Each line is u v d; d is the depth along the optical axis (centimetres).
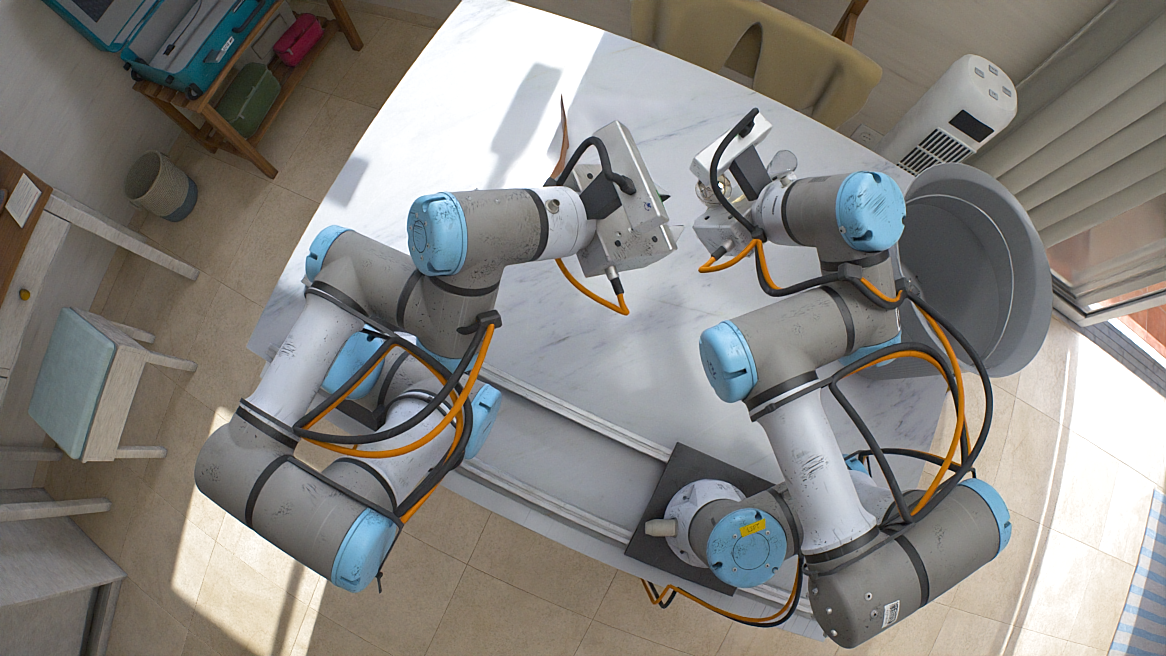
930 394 78.4
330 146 171.3
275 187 168.4
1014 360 52.9
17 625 91.9
